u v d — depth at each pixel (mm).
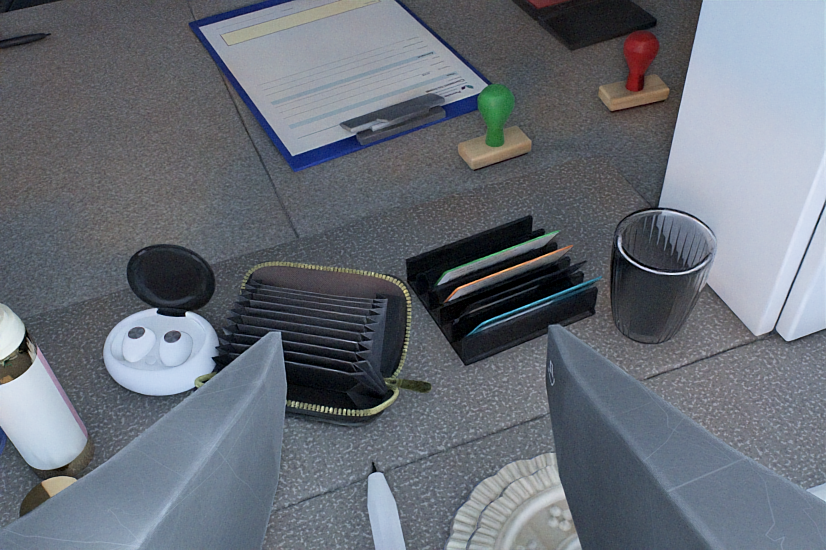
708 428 533
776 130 496
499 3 1021
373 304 538
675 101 870
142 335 562
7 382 458
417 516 502
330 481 521
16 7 1648
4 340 445
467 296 601
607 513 100
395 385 556
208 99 912
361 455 532
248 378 109
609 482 98
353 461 529
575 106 872
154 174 829
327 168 822
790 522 77
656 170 797
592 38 953
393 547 472
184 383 554
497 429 542
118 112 904
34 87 945
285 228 767
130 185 819
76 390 578
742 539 75
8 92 940
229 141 859
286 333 524
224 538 98
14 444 506
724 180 557
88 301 634
